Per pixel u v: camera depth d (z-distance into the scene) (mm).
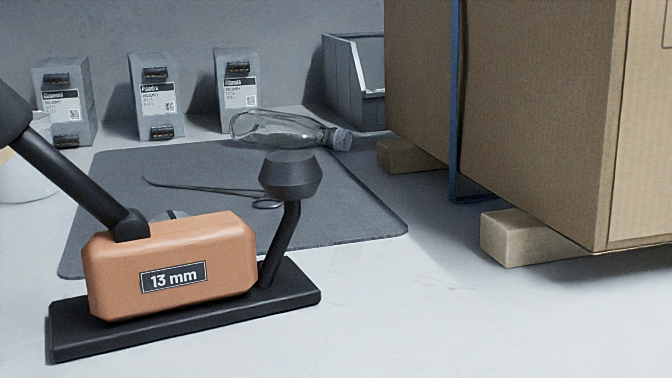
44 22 1020
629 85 414
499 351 389
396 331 415
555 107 466
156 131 919
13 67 1026
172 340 413
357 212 616
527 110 501
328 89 1103
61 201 686
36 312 455
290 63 1137
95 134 974
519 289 464
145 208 646
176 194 685
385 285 477
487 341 400
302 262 520
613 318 422
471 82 595
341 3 1131
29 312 455
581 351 387
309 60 1144
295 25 1121
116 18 1045
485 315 431
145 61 899
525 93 501
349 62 963
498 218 510
